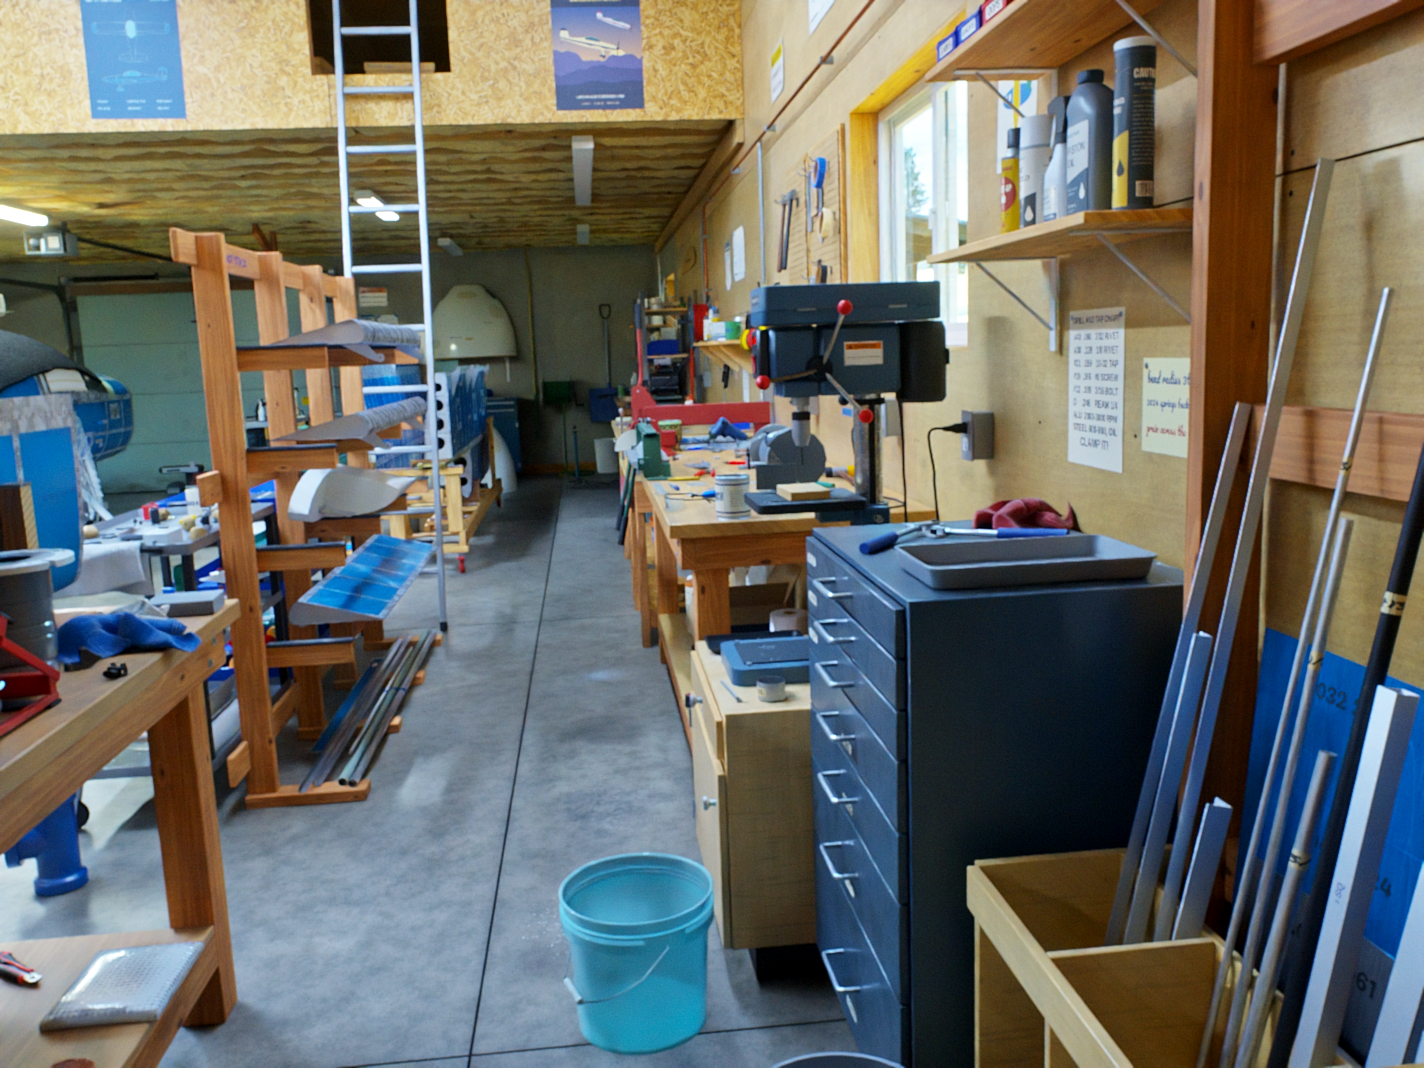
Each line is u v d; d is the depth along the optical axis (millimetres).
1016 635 1618
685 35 5948
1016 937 1401
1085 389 2089
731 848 2390
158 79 5725
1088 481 2101
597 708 4374
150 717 1968
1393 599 1136
